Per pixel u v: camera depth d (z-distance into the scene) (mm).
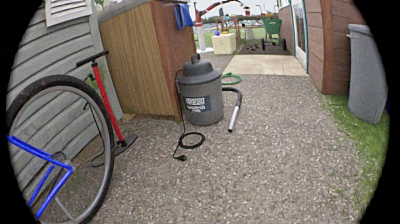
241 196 686
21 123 557
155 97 1257
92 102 644
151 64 1125
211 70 1094
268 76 1851
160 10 954
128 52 1132
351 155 668
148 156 1017
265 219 560
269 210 591
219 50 3164
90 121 1082
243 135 1048
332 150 755
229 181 772
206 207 670
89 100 625
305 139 894
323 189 581
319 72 1319
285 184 679
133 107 1388
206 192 740
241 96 1442
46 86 394
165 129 1245
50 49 704
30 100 337
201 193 739
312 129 952
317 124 980
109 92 1238
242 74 2016
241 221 580
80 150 1001
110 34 1097
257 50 3204
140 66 1161
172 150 1037
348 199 472
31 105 620
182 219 630
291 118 1101
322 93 1313
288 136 953
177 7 1062
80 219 545
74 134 947
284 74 1851
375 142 648
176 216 647
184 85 1071
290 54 2716
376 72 619
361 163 590
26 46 517
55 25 681
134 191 790
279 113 1181
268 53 2886
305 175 685
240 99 1392
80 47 927
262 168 797
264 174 762
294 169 737
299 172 712
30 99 336
